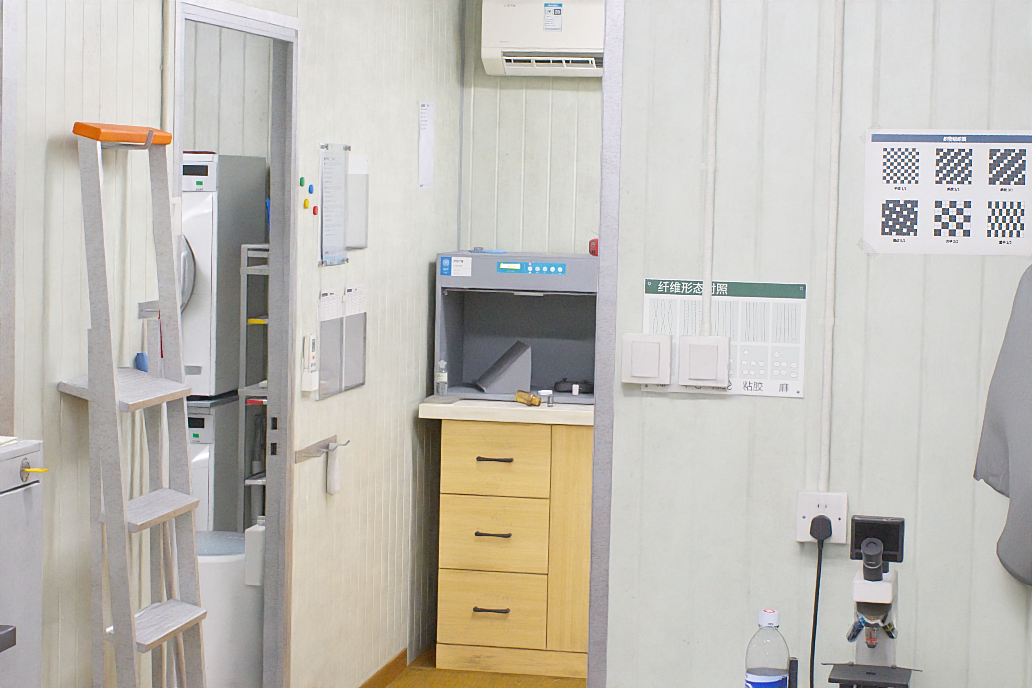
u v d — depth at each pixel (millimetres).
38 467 2845
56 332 4534
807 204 3848
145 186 5005
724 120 3865
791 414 3877
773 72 3844
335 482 6570
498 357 8105
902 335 3833
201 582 6315
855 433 3859
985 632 3840
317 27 6303
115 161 4821
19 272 4342
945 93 3792
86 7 4626
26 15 4331
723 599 3921
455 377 8016
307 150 6251
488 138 8155
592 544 3955
